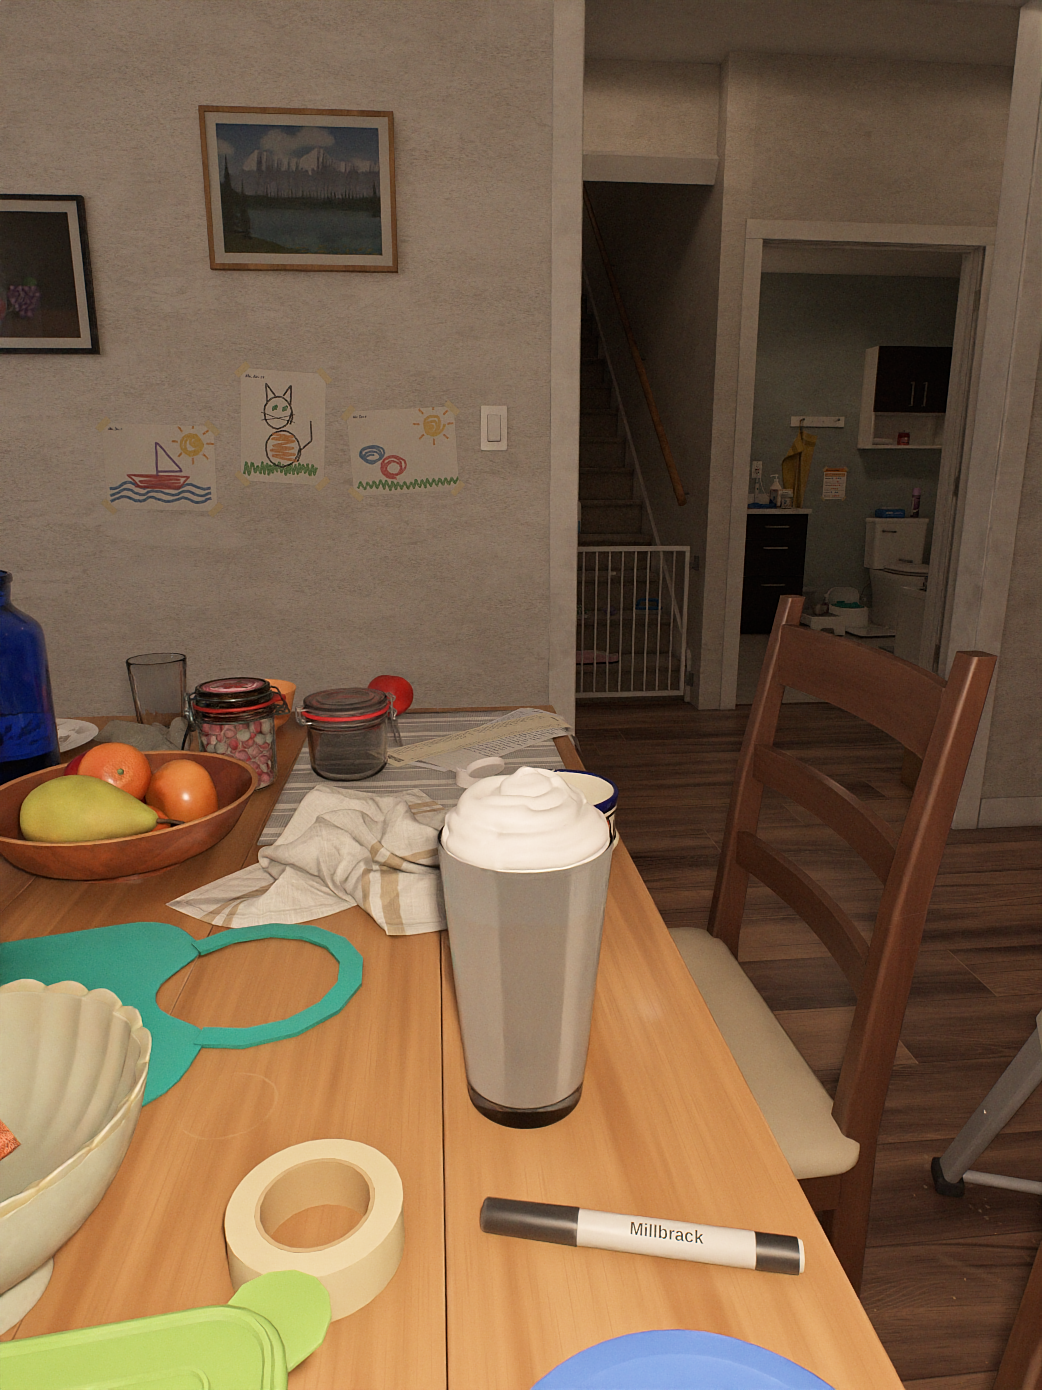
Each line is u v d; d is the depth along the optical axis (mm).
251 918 649
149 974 582
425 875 675
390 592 2392
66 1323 344
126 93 2048
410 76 2095
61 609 2320
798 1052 953
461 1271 368
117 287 2146
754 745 1119
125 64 2033
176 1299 354
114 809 667
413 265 2198
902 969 793
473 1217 395
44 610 2316
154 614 2346
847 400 6238
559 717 1208
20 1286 348
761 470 6296
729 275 3672
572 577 2416
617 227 5624
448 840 418
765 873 1093
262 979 583
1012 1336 558
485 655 2460
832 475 6357
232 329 2194
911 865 768
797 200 3625
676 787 3100
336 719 914
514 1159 429
